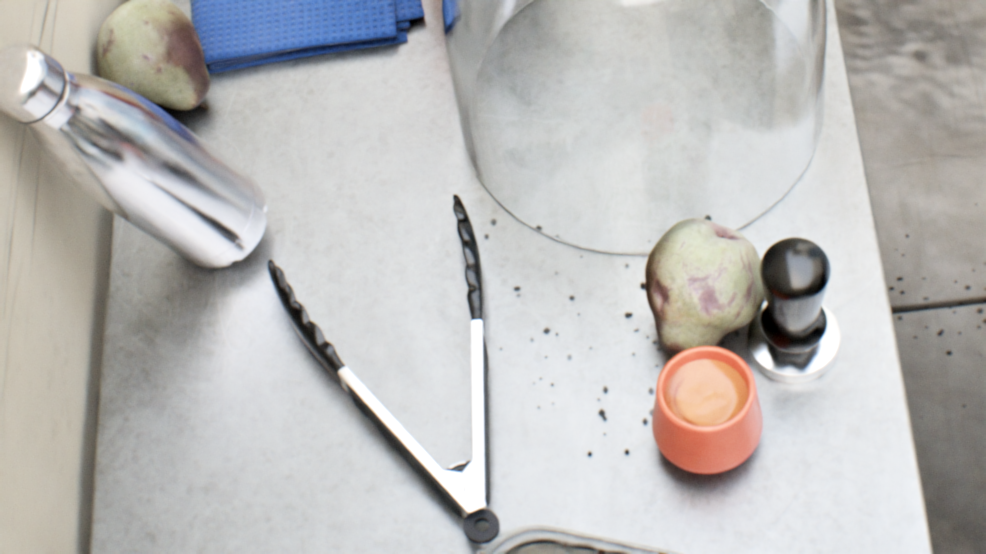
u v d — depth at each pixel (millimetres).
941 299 2305
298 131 1460
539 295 1359
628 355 1325
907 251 2348
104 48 1444
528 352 1332
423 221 1404
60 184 1349
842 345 1315
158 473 1298
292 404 1322
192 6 1528
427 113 1461
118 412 1328
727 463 1244
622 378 1314
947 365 2250
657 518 1250
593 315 1346
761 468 1266
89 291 1393
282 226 1411
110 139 1239
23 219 1254
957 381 2237
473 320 1322
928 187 2400
